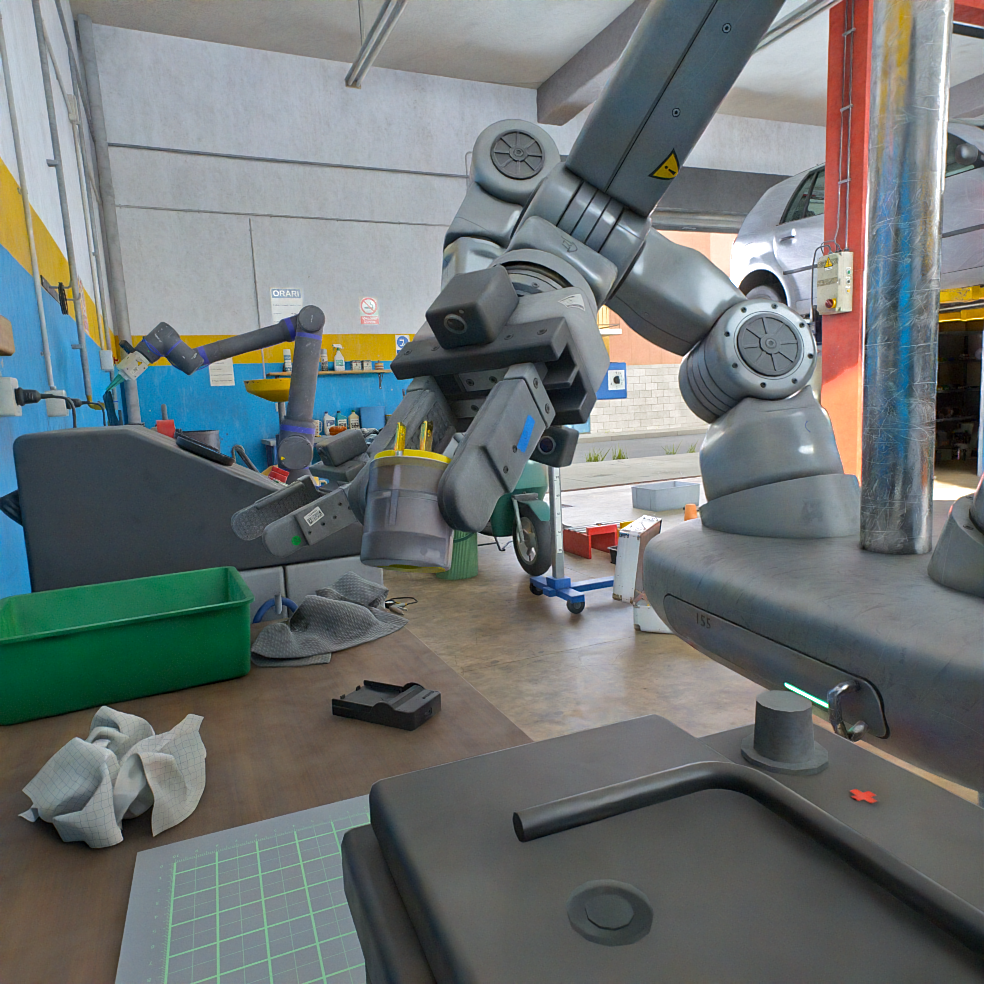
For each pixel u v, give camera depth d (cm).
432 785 20.6
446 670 80.7
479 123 760.3
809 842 17.3
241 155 667.3
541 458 44.5
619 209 42.1
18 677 71.9
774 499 67.7
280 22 626.1
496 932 14.9
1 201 196.7
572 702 274.0
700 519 78.6
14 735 70.3
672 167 39.8
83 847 51.4
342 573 119.6
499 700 279.0
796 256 616.5
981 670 41.0
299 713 71.4
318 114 695.6
